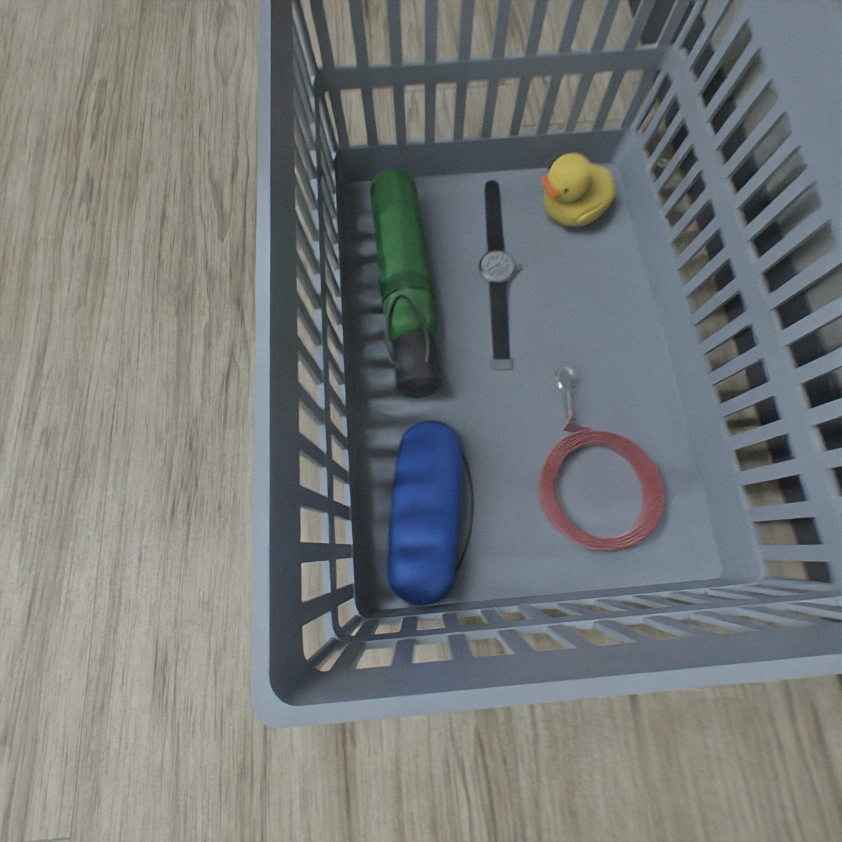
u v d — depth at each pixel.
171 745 0.391
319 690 0.204
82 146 0.573
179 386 0.483
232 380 0.484
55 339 0.498
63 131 0.580
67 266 0.524
